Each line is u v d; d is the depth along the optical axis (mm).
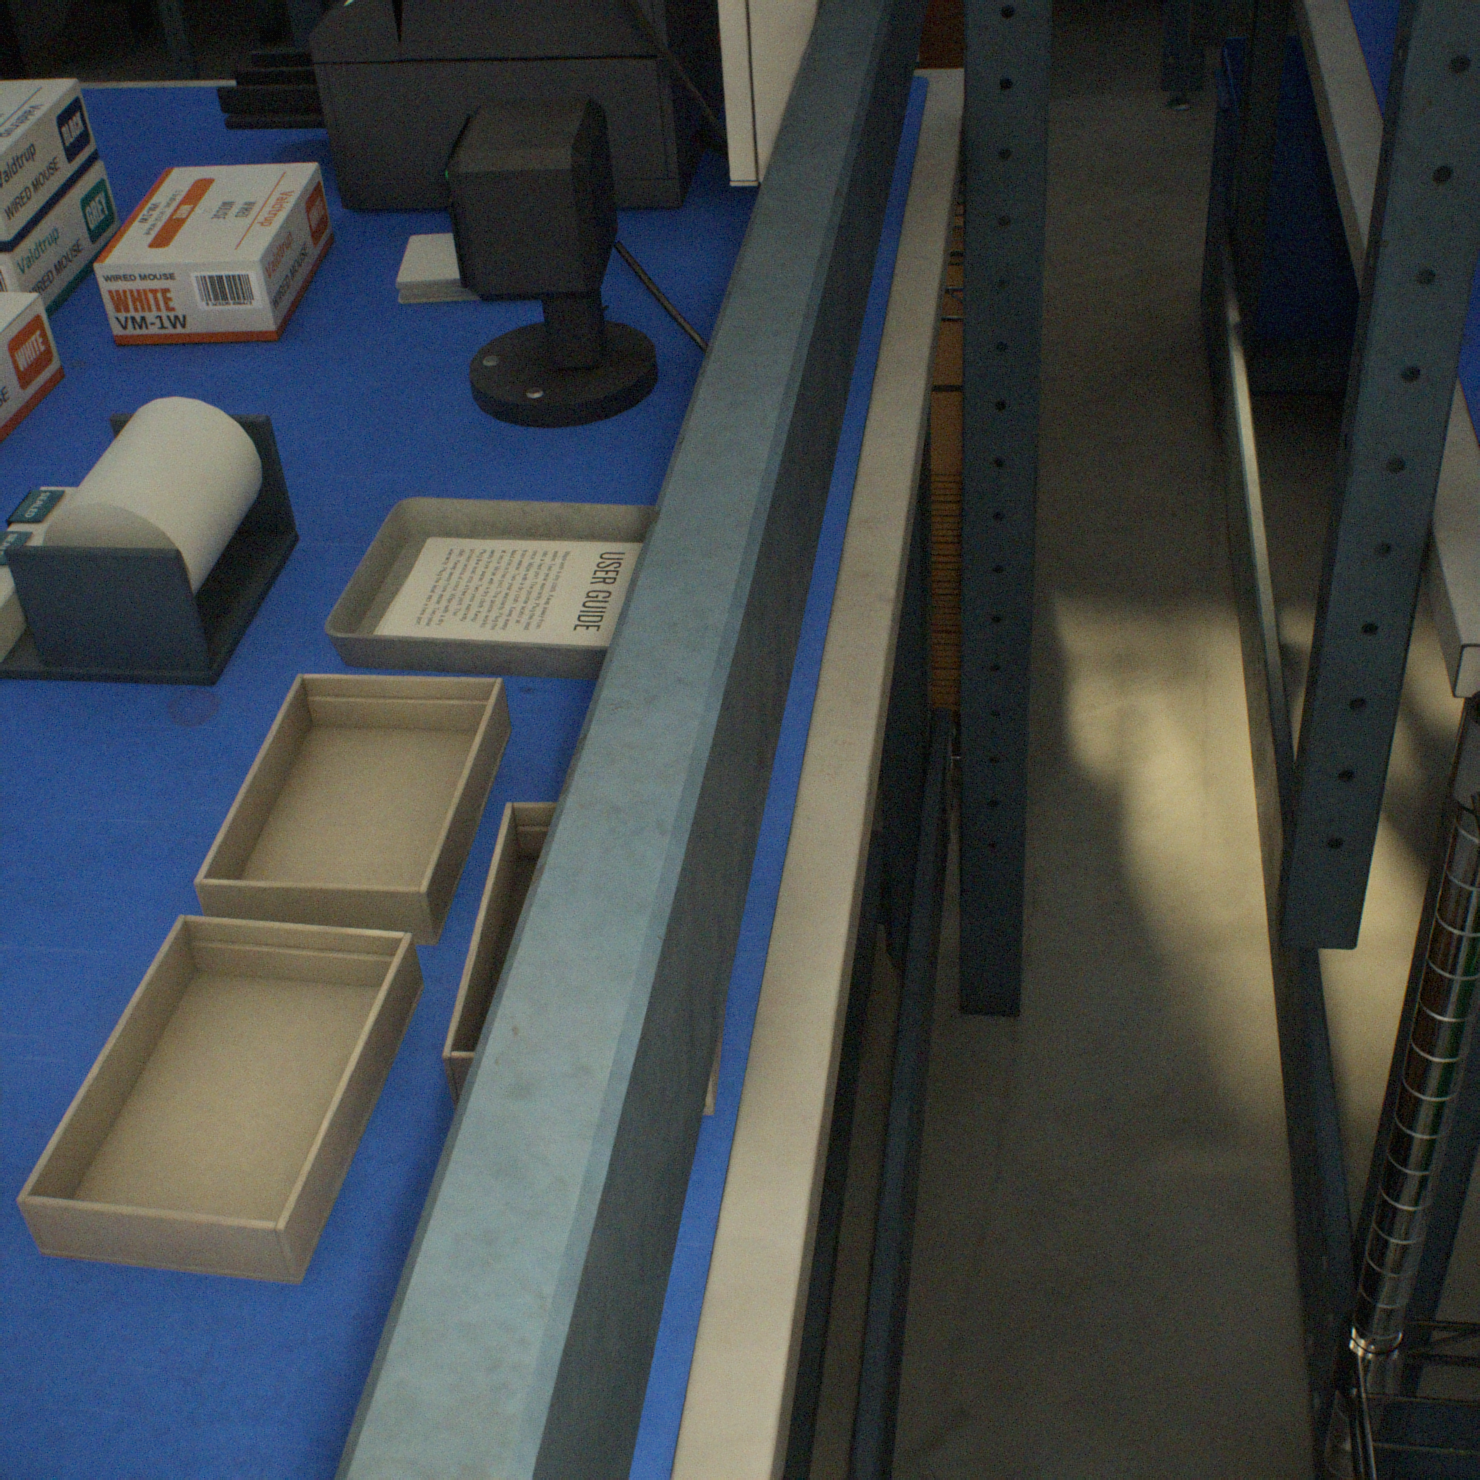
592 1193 337
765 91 848
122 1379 636
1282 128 2655
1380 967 1981
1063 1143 1832
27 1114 729
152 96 1591
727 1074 722
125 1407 628
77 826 861
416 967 756
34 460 1124
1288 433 2816
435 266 1258
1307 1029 1524
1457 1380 1611
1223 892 2082
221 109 1404
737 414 545
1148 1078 1887
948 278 2285
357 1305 653
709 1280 653
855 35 781
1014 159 1422
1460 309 944
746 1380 623
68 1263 674
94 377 1202
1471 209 913
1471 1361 1027
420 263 1263
